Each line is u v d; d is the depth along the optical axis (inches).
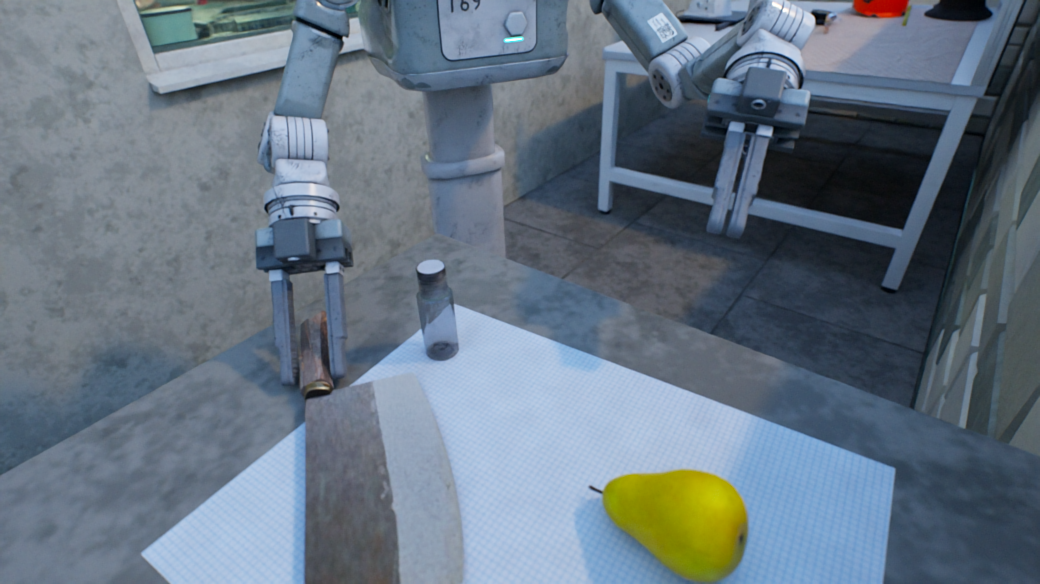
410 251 28.76
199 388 20.73
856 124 139.15
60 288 54.28
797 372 20.14
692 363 20.76
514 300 24.67
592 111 122.48
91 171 53.25
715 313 76.47
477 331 22.90
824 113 146.90
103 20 50.37
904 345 69.39
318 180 21.09
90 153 52.74
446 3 27.55
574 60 110.82
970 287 55.37
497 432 18.34
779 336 71.81
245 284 69.66
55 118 49.89
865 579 13.89
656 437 17.89
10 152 48.23
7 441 54.88
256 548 15.25
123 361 61.07
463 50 29.08
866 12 102.25
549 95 107.90
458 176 40.03
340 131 73.48
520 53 30.23
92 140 52.54
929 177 69.56
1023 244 38.02
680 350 21.41
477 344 22.19
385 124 78.94
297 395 20.20
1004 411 26.86
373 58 33.22
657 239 94.45
